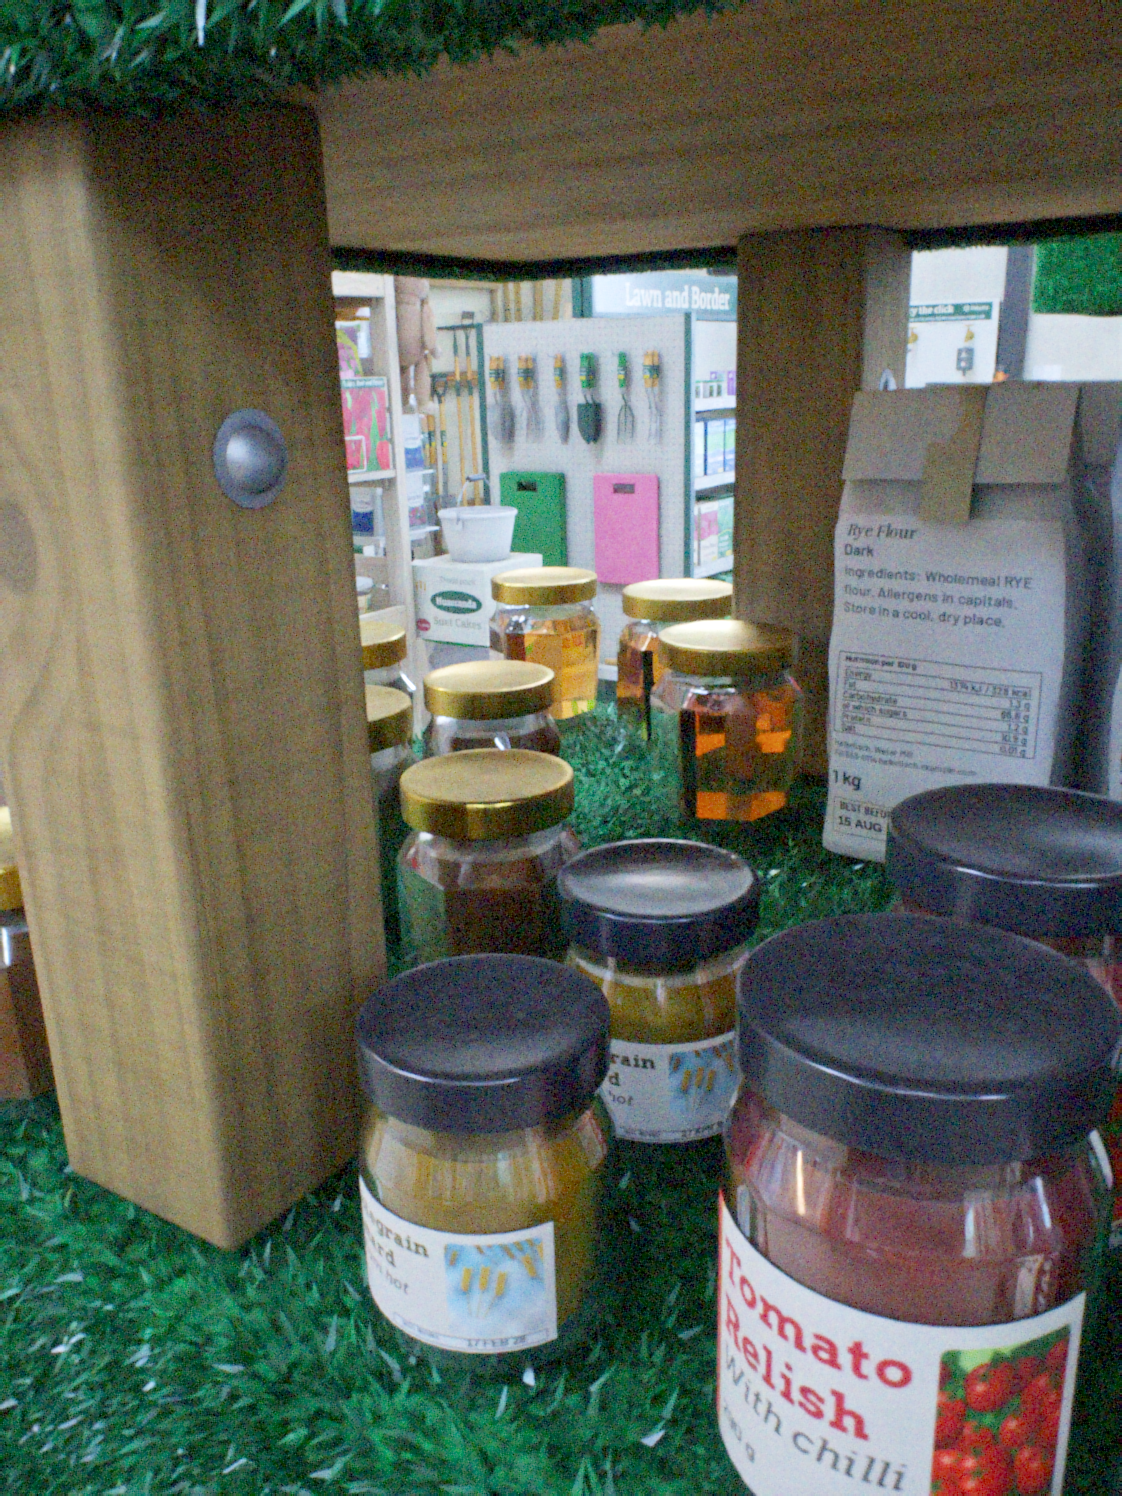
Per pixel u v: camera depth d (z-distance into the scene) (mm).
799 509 638
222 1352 300
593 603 4685
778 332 619
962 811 305
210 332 273
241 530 289
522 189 433
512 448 4699
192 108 261
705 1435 269
